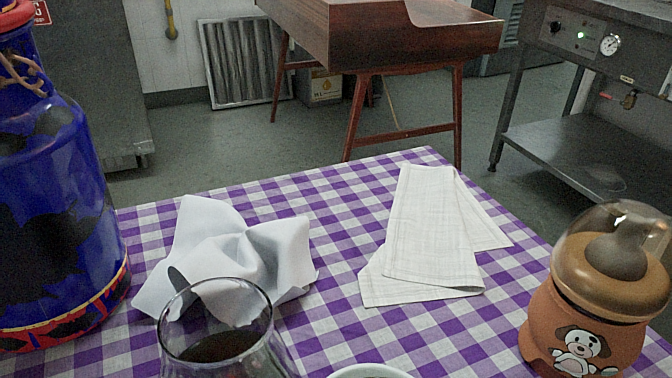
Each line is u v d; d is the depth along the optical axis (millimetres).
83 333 372
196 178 2118
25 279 319
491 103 2952
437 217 510
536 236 504
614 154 2007
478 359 372
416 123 2673
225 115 2667
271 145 2397
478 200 556
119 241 391
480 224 515
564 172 1866
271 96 2820
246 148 2362
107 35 1712
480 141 2519
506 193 2110
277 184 569
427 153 646
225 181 2106
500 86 3201
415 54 1635
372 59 1577
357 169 604
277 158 2291
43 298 334
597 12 1549
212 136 2454
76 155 320
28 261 314
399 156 636
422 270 450
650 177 1859
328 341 381
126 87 1837
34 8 292
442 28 1622
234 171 2179
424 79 3258
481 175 2231
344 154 1794
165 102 2718
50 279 330
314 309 408
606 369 320
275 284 427
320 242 483
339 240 486
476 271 440
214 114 2673
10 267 310
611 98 1608
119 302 395
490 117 2778
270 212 522
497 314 411
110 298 382
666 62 1405
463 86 3175
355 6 1451
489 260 469
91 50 1716
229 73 2677
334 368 361
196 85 2741
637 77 1495
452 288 433
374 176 592
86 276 353
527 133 2143
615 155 2000
